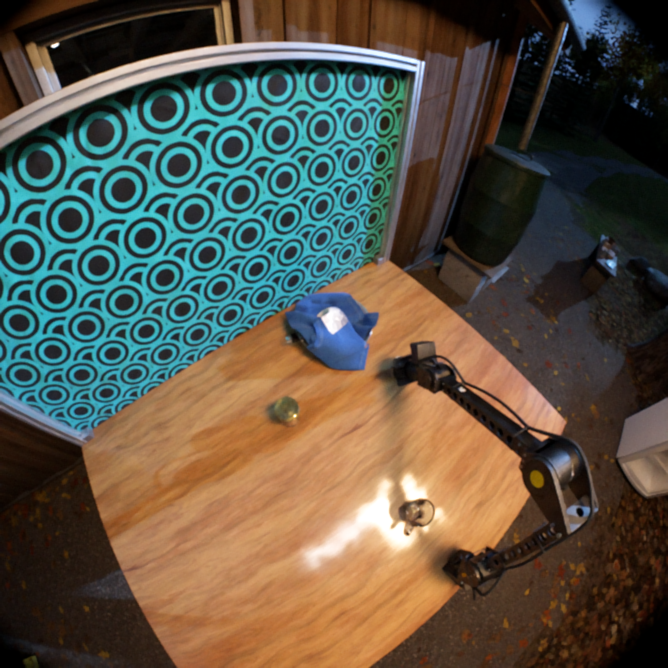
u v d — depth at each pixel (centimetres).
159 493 64.5
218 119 42.7
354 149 70.4
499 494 63.1
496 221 149.9
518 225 144.8
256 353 94.7
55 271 39.3
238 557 55.6
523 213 135.9
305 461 73.3
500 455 70.6
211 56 29.6
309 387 87.3
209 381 88.0
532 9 58.0
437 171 156.5
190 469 70.1
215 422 79.6
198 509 63.0
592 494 20.7
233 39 46.6
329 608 47.4
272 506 65.2
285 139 55.9
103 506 58.8
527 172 114.7
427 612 44.5
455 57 86.8
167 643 36.3
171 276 63.5
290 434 78.1
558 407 153.3
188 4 32.8
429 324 102.2
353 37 63.0
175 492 65.3
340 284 114.5
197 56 28.0
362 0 50.4
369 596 49.1
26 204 27.1
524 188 123.2
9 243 28.1
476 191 150.9
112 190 38.8
